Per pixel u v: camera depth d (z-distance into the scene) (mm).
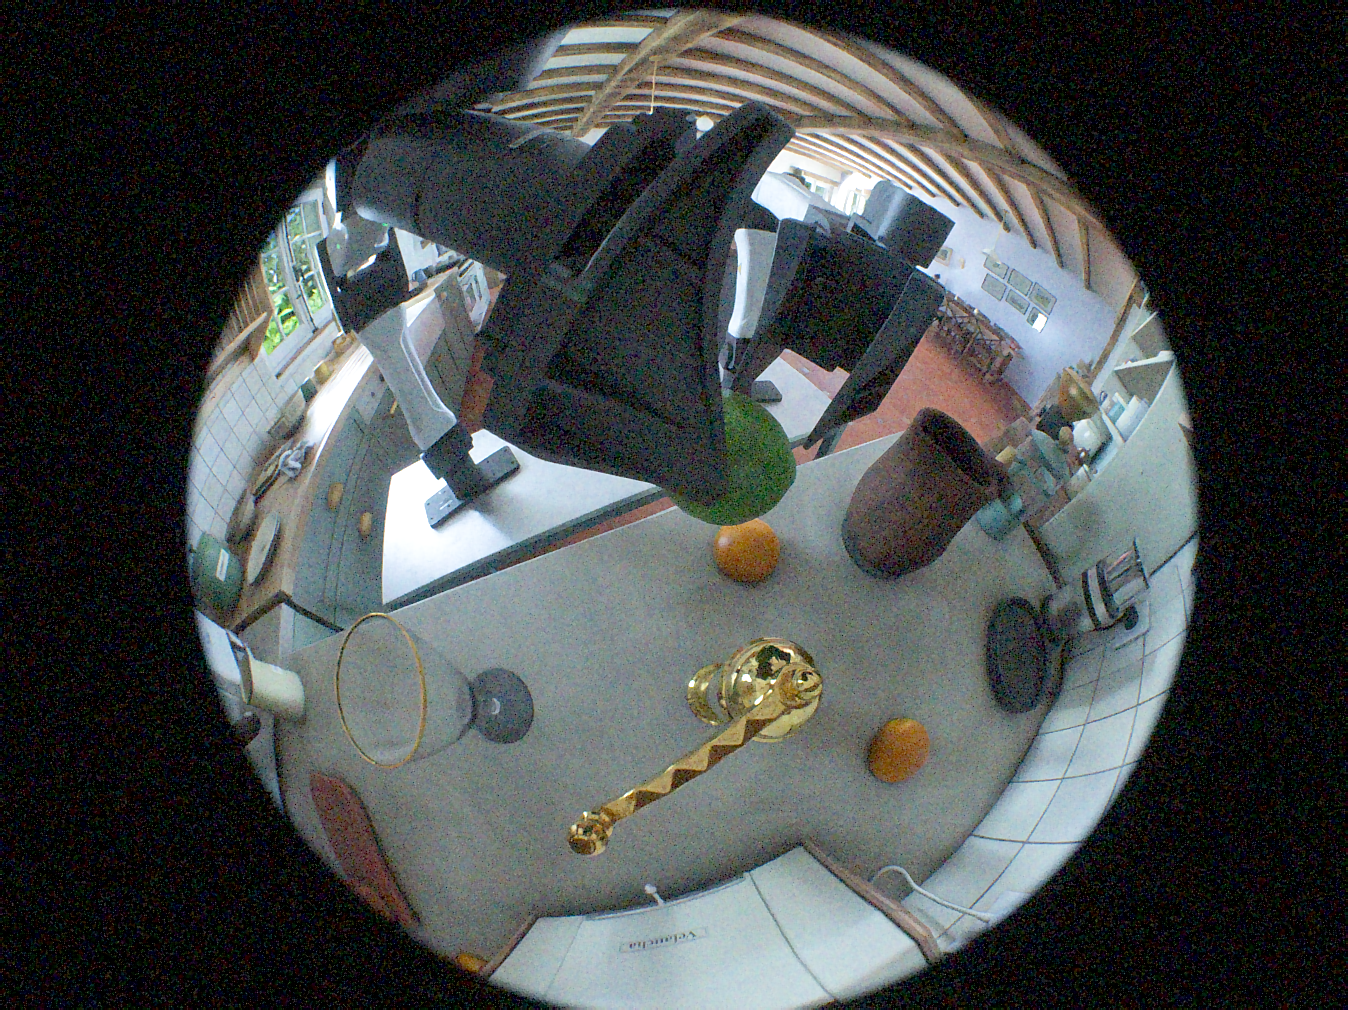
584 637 278
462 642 257
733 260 1361
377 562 617
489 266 67
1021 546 369
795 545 348
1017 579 332
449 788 166
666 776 76
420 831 118
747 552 302
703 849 171
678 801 200
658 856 165
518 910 92
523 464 498
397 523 413
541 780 196
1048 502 452
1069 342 1724
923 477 217
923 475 216
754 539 307
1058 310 1637
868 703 251
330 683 176
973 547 361
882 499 263
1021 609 285
